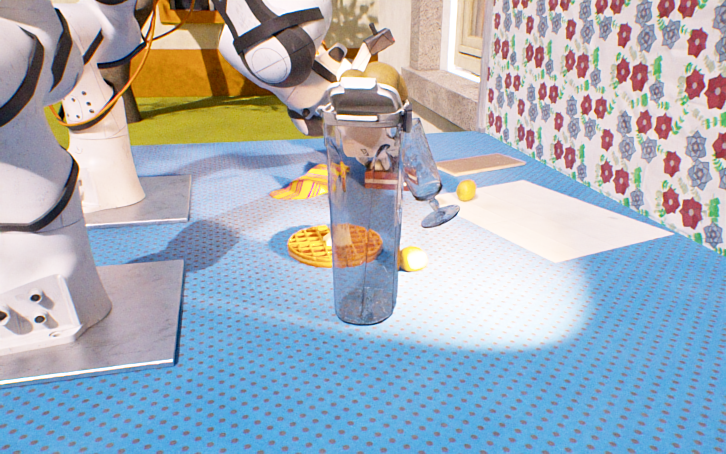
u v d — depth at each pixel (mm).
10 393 777
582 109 1556
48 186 826
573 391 776
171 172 1665
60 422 725
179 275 1054
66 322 876
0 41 733
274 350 857
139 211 1349
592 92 1511
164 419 725
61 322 874
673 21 1245
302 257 1118
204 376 802
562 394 770
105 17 1278
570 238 1239
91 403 755
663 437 703
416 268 1075
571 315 952
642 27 1330
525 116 1840
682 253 1173
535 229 1284
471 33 3149
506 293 1017
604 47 1456
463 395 765
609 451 680
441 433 701
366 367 819
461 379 796
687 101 1220
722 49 1136
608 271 1098
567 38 1601
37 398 766
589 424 720
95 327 898
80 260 885
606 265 1121
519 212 1380
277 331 904
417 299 996
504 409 741
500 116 2001
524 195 1491
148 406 748
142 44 1383
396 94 813
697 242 1221
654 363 836
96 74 1279
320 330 906
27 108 765
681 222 1257
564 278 1071
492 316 947
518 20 1845
